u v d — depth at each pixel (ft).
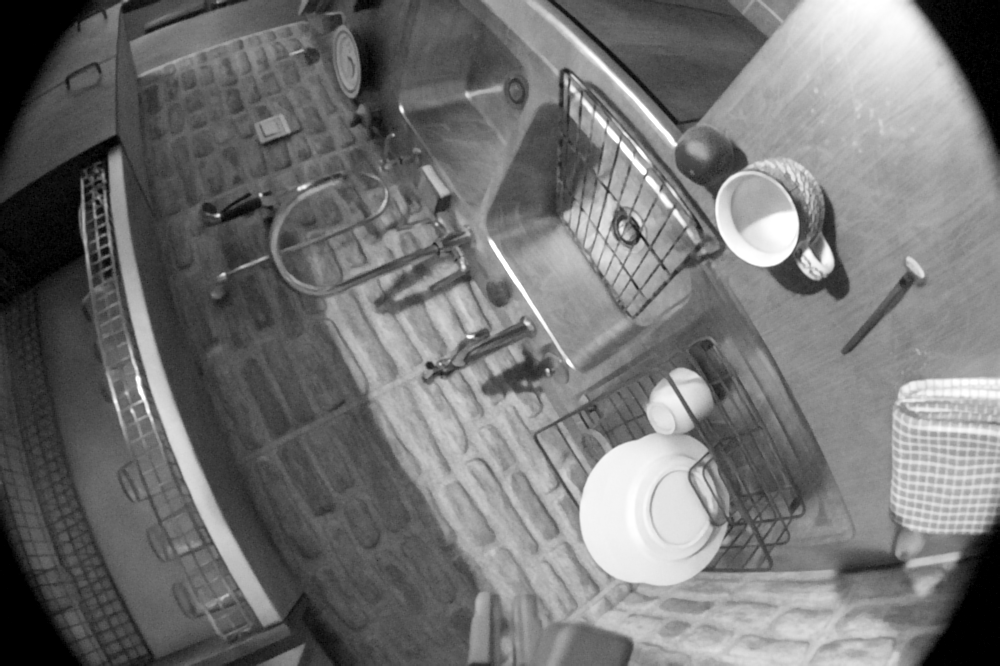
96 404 2.257
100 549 1.934
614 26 1.971
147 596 1.950
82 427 2.164
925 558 1.132
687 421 1.846
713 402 1.890
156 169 3.015
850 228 1.144
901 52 0.728
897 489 1.060
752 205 1.355
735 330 1.718
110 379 1.657
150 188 2.948
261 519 2.393
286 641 2.215
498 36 2.048
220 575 1.543
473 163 3.211
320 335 2.989
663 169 1.692
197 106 3.336
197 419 2.048
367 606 2.452
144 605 1.917
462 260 3.056
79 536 1.898
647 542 1.723
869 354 1.233
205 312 2.784
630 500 1.790
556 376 2.985
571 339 2.914
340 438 2.794
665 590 2.650
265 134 3.357
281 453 2.633
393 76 3.093
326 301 3.097
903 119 0.831
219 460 2.118
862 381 1.287
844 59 0.897
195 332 2.728
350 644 2.319
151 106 3.188
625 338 2.936
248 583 1.569
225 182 3.175
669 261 2.578
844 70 0.916
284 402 2.770
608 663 0.283
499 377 3.267
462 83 3.370
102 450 2.175
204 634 1.996
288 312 2.975
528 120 2.190
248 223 3.108
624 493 1.811
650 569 1.724
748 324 1.647
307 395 2.833
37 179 1.719
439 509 2.814
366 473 2.753
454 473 2.932
